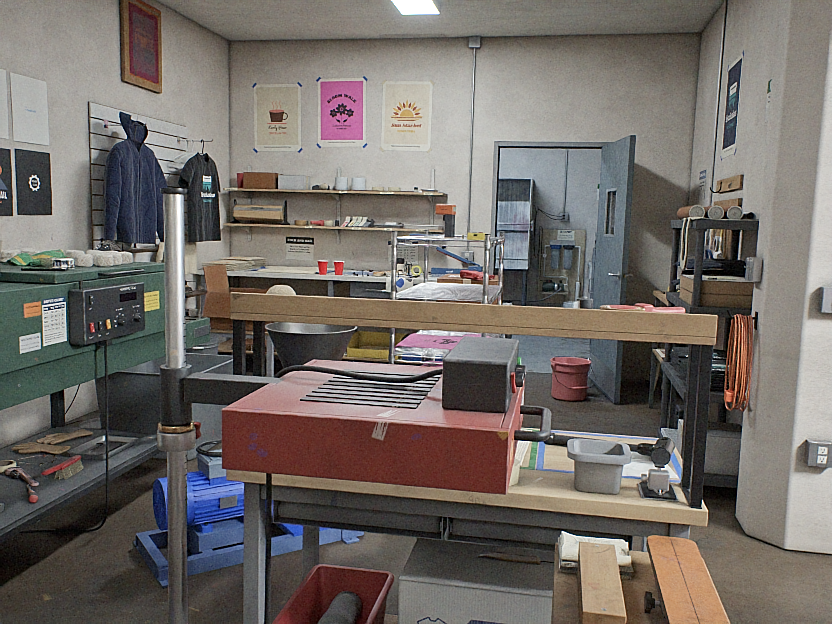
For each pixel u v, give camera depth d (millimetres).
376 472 1188
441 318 1829
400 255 7076
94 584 2874
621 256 5839
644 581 1621
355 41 6924
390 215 7051
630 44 6496
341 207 7128
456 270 6752
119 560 3074
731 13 5209
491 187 6850
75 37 4953
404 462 1178
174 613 1527
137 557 3104
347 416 1199
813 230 3174
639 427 5296
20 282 2978
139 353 3560
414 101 6887
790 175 3240
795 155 3219
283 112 7123
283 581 2930
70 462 3345
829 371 3224
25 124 4531
